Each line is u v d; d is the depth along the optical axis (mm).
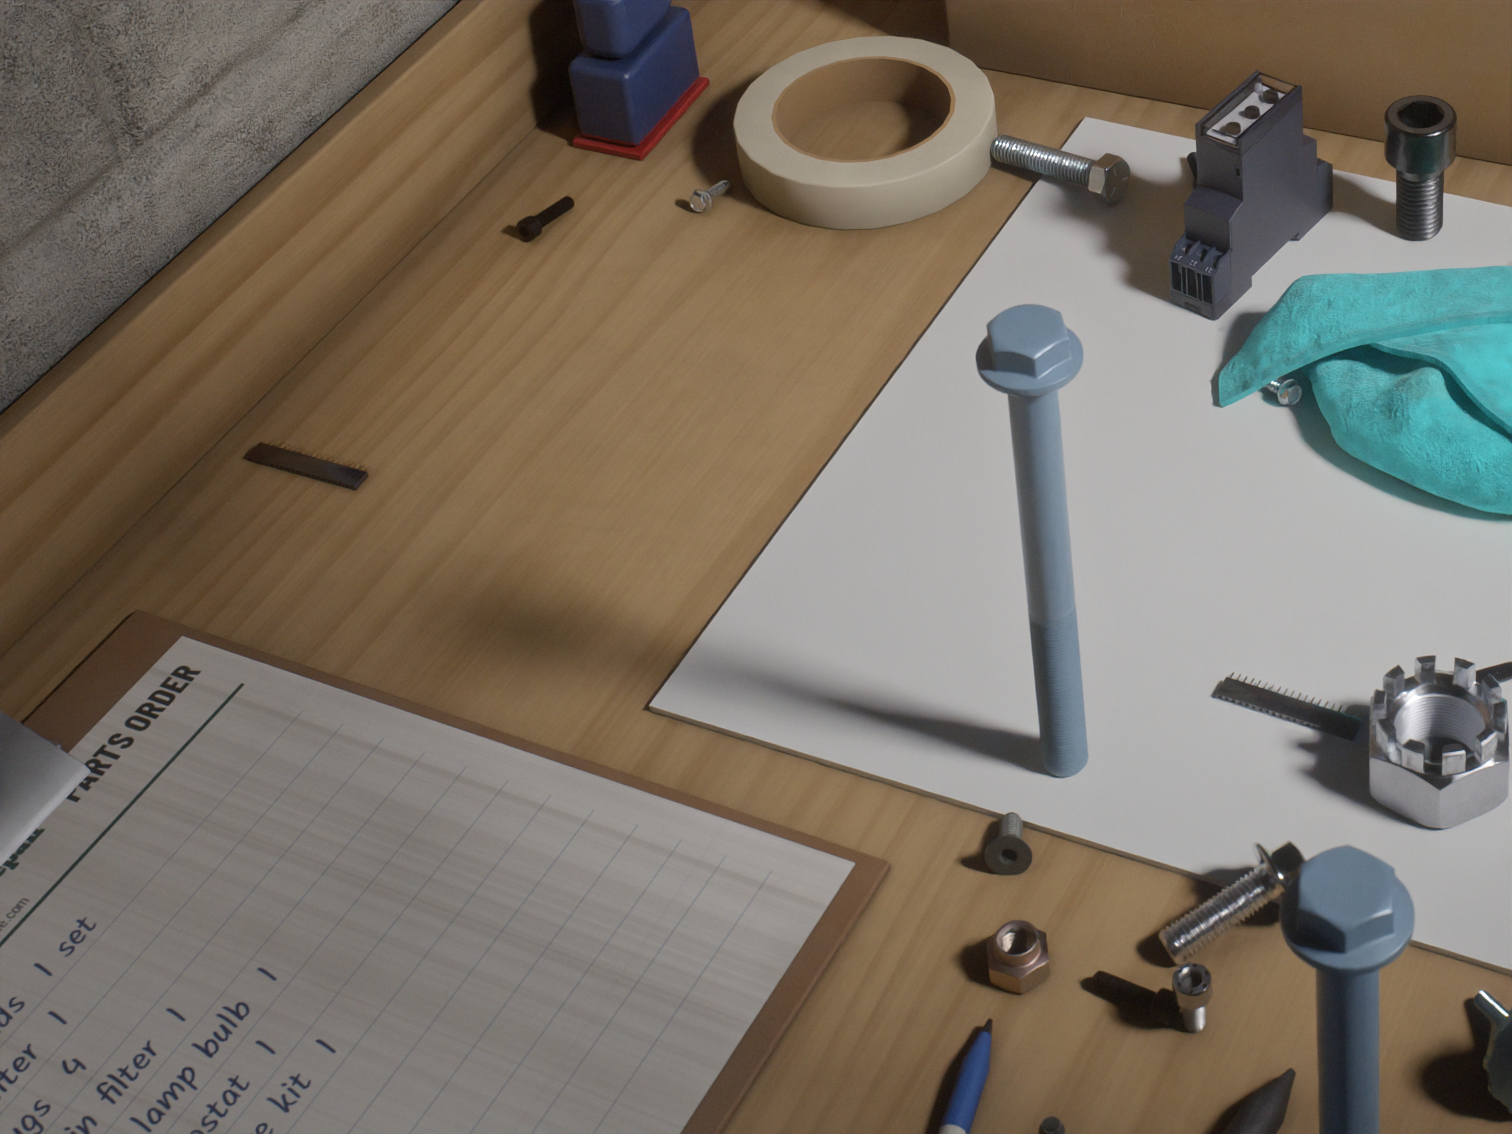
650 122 1272
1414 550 1041
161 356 1077
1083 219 1215
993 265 1191
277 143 1142
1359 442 1068
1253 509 1062
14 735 972
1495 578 1027
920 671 1000
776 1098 860
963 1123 842
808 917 911
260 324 1130
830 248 1209
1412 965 891
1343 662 996
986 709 984
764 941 903
